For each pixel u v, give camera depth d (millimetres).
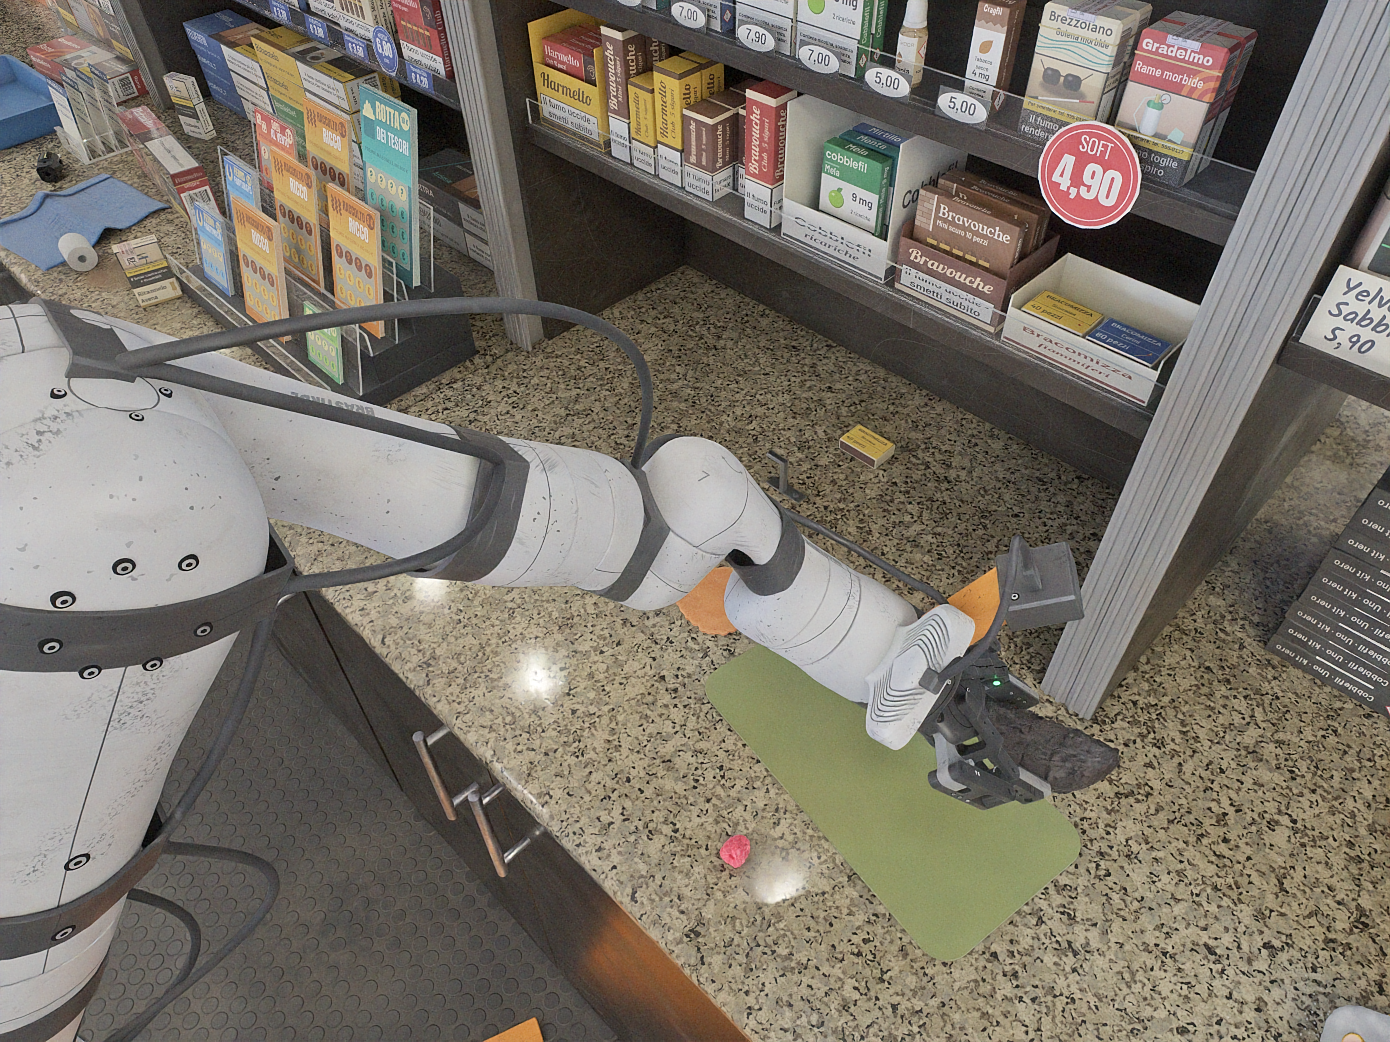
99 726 297
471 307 325
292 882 1615
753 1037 695
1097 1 614
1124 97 611
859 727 857
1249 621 934
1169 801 807
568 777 833
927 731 626
